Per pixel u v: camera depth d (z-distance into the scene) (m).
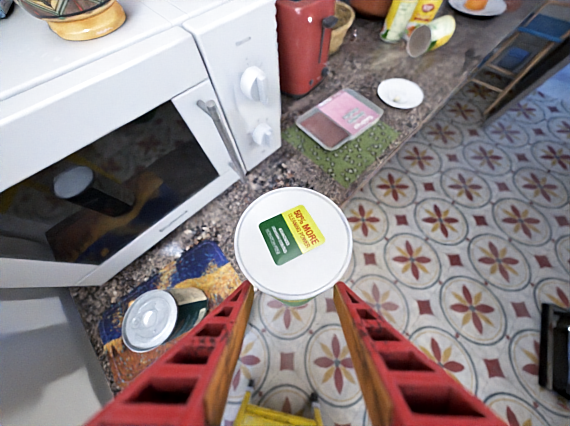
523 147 1.549
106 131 0.184
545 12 1.547
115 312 0.318
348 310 0.074
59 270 0.248
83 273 0.279
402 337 0.060
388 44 0.631
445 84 0.541
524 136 1.595
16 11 0.203
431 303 1.101
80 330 0.326
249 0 0.207
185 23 0.190
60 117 0.156
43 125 0.152
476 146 1.565
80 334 0.321
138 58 0.167
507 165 1.481
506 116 1.695
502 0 0.694
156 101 0.197
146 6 0.203
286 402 0.939
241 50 0.225
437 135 1.625
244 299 0.082
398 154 1.551
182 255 0.355
